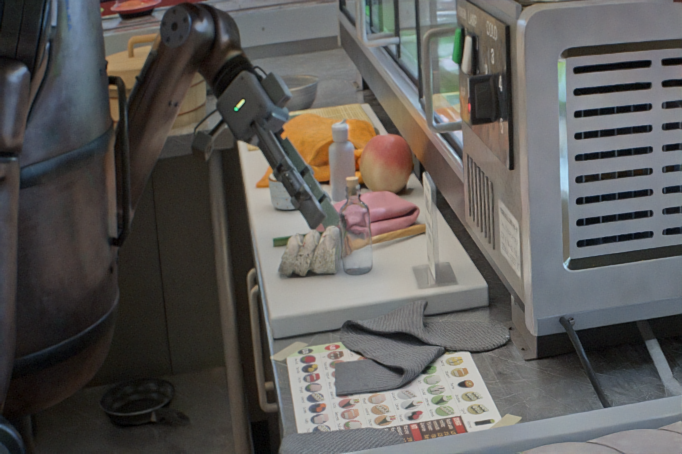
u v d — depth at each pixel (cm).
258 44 316.1
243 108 161.0
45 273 128.4
